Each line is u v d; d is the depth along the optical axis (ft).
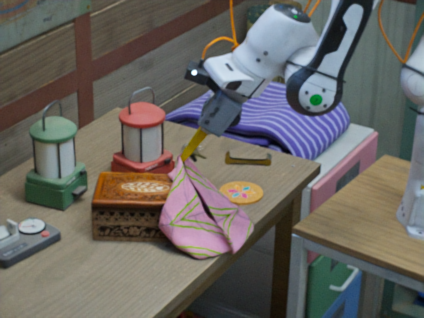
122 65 8.262
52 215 6.706
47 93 7.464
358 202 6.671
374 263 6.082
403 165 7.167
